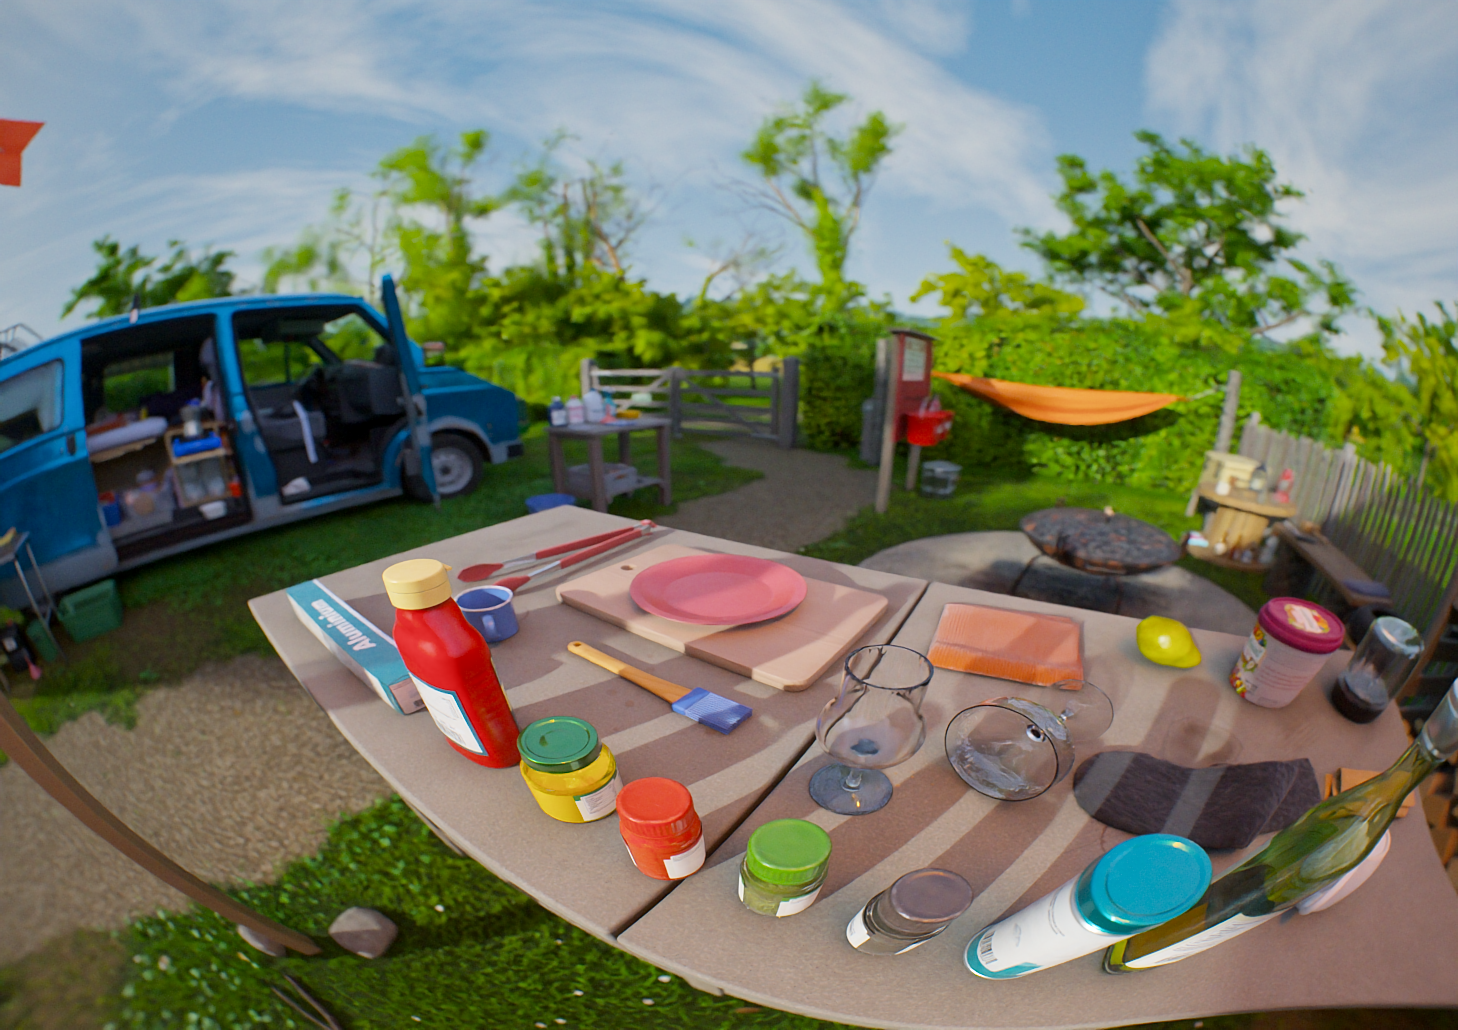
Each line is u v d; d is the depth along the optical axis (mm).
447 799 278
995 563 2541
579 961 534
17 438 1040
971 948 151
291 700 1221
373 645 406
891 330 2908
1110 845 220
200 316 1743
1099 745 330
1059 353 4217
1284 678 305
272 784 836
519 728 329
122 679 963
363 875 624
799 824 199
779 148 11136
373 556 2461
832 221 12861
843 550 2749
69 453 1092
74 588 1416
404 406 3015
